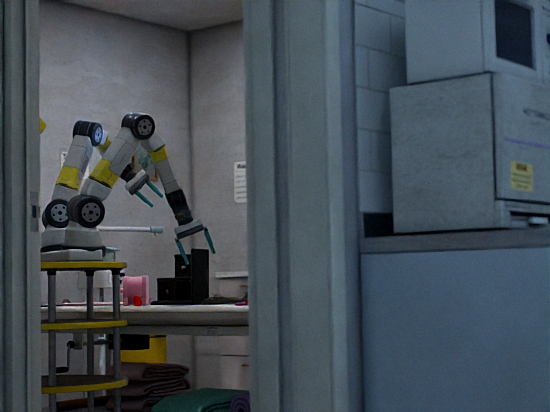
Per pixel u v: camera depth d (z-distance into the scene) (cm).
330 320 248.7
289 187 257.8
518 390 232.2
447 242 244.5
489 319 237.2
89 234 420.0
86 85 658.4
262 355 261.5
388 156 270.3
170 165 442.5
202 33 722.7
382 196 267.2
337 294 249.9
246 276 631.5
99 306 483.2
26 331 326.0
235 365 631.8
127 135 428.1
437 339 245.0
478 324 238.8
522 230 233.2
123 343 497.1
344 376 250.1
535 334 230.4
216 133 711.2
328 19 253.6
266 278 261.7
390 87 272.8
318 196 252.3
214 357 704.2
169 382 489.4
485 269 238.3
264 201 263.1
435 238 246.4
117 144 428.2
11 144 326.8
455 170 248.0
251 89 268.8
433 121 252.1
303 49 256.9
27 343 325.5
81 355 642.9
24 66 331.8
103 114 667.5
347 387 250.7
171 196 447.8
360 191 260.1
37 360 329.2
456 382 241.6
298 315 254.5
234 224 698.3
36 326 329.7
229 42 707.4
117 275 429.3
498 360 235.4
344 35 260.3
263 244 262.8
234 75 703.6
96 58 665.9
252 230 266.7
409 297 250.0
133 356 638.0
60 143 640.4
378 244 255.9
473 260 240.2
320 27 254.0
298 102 257.1
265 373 260.7
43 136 631.0
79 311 474.2
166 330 444.8
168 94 711.9
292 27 259.2
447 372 243.1
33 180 332.1
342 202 253.5
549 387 227.9
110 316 461.4
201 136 719.4
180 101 720.2
